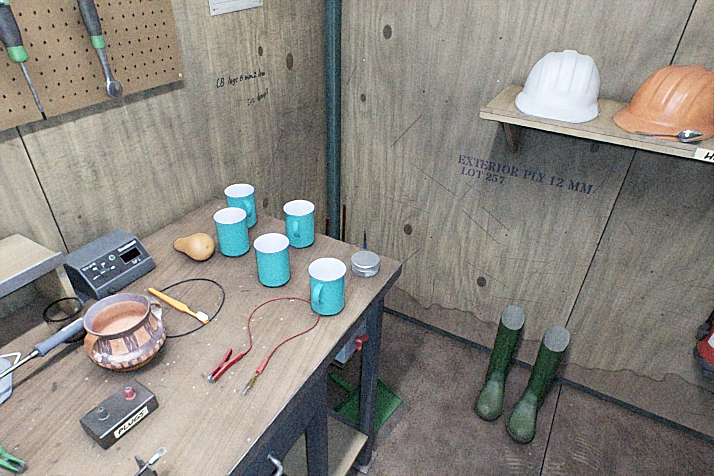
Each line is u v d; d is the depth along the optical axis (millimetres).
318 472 1185
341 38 1678
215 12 1190
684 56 1210
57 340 819
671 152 1046
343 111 1828
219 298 1016
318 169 1891
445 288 2008
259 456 808
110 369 846
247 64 1352
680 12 1172
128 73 1012
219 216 1130
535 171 1558
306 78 1628
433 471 1615
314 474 1203
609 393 1845
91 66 937
